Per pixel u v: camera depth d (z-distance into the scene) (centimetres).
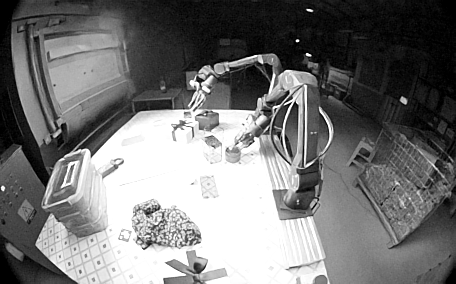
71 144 79.7
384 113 320.4
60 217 22.7
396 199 83.0
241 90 485.0
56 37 38.5
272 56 65.4
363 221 106.9
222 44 421.2
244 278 30.4
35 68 28.5
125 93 128.7
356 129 291.0
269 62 67.2
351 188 147.1
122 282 23.3
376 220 103.4
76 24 52.2
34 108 36.1
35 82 31.6
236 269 32.7
